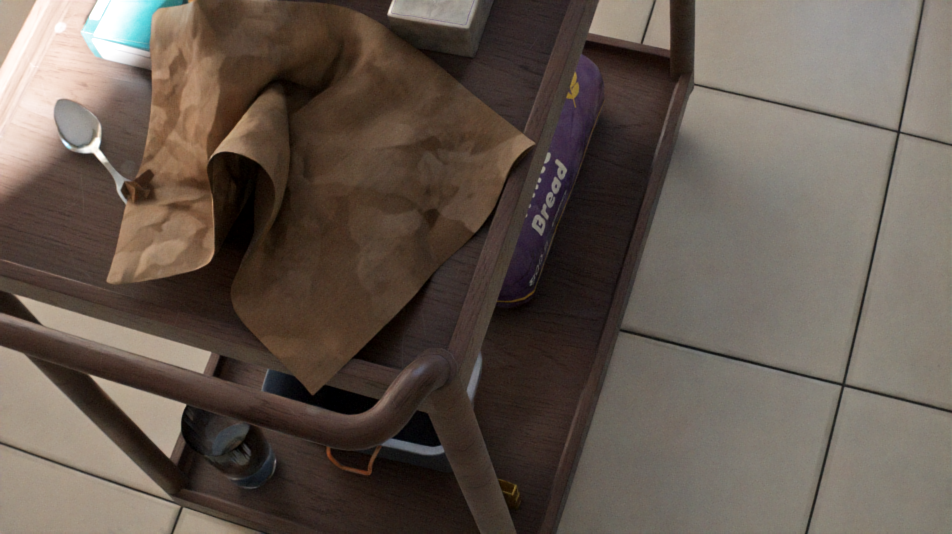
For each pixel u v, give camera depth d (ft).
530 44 3.514
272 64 3.302
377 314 3.159
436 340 3.212
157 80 3.467
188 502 5.153
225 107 3.298
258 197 3.222
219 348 3.258
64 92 3.611
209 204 3.400
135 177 3.476
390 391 2.935
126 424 4.589
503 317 5.388
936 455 5.401
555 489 5.014
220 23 3.304
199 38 3.306
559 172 5.245
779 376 5.612
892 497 5.353
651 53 5.723
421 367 2.970
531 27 3.535
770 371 5.625
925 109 6.041
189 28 3.334
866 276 5.752
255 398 2.953
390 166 3.273
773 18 6.311
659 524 5.415
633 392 5.649
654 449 5.542
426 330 3.225
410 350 3.208
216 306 3.304
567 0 3.559
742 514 5.395
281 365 3.220
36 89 3.626
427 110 3.381
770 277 5.791
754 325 5.712
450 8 3.426
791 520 5.363
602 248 5.464
